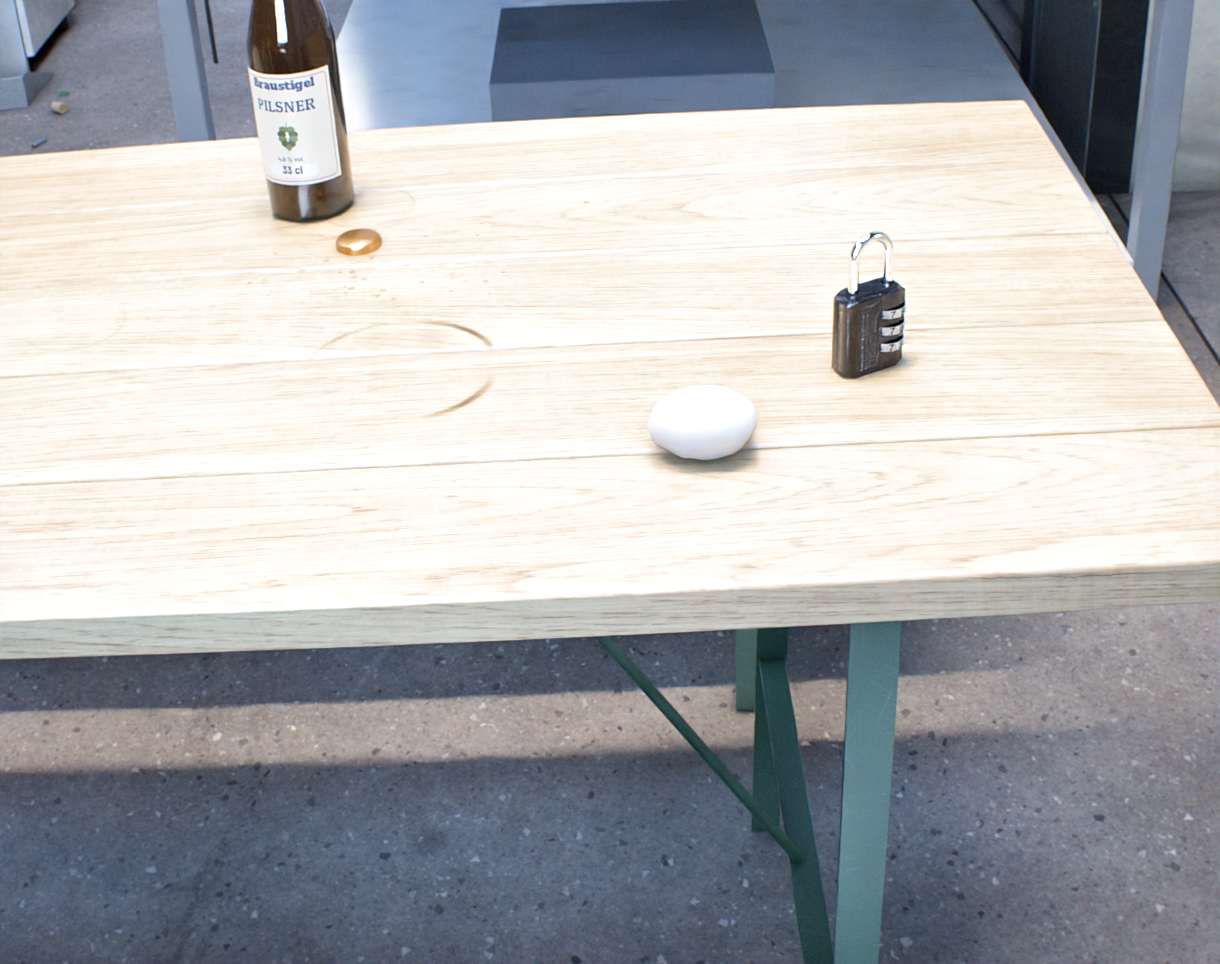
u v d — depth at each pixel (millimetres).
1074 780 1715
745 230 1108
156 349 1016
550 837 1694
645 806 1724
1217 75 2776
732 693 1863
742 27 2379
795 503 845
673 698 1862
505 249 1103
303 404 951
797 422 908
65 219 1188
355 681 1914
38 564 834
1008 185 1151
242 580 815
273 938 1596
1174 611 1934
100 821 1740
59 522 865
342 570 818
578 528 837
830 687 1862
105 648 810
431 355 990
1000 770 1735
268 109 1112
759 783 1634
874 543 813
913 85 2744
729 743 1796
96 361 1008
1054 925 1555
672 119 1277
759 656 1528
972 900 1589
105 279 1102
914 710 1822
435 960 1566
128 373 993
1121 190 2897
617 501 855
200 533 850
